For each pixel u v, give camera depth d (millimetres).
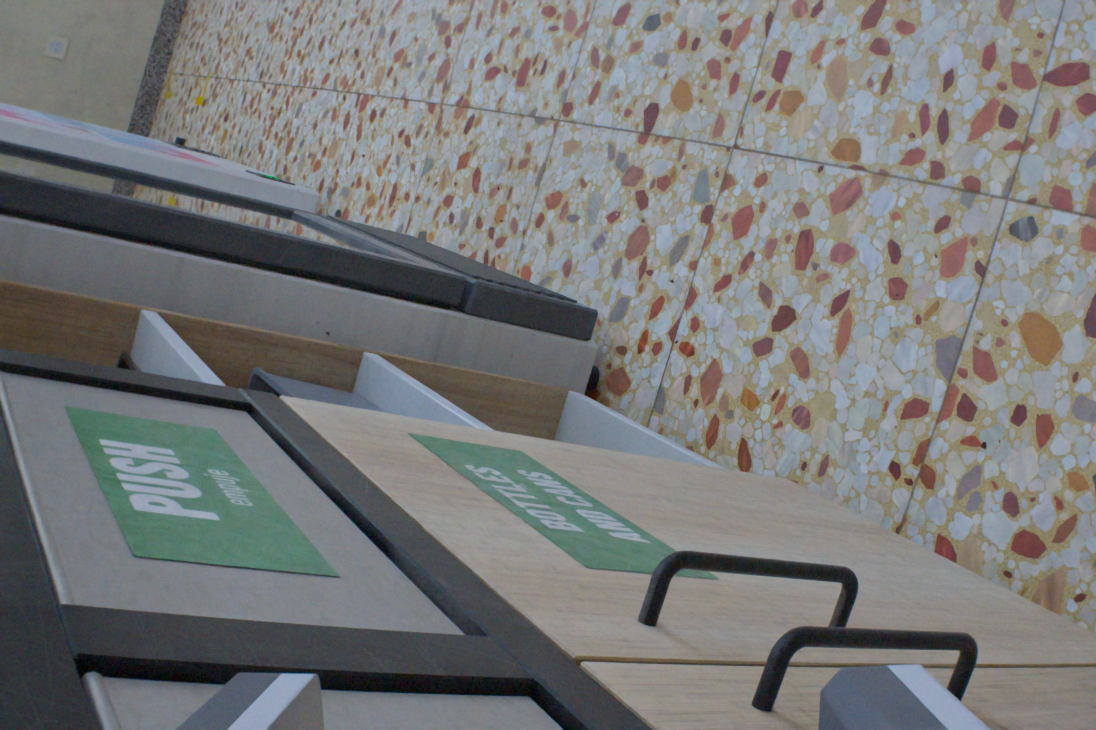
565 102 1847
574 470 924
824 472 1290
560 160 1831
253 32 3402
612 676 515
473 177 2057
